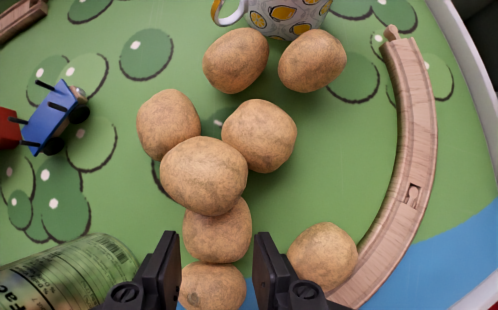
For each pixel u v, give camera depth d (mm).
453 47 179
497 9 539
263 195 165
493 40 607
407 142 160
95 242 136
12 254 152
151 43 172
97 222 159
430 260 164
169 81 170
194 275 121
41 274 80
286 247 162
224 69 127
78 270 101
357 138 170
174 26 174
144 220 161
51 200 159
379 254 152
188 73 171
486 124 171
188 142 116
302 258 131
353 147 170
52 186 160
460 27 162
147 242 159
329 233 132
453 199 169
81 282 96
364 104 173
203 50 173
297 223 164
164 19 174
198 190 102
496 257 165
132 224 160
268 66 173
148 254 89
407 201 156
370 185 168
